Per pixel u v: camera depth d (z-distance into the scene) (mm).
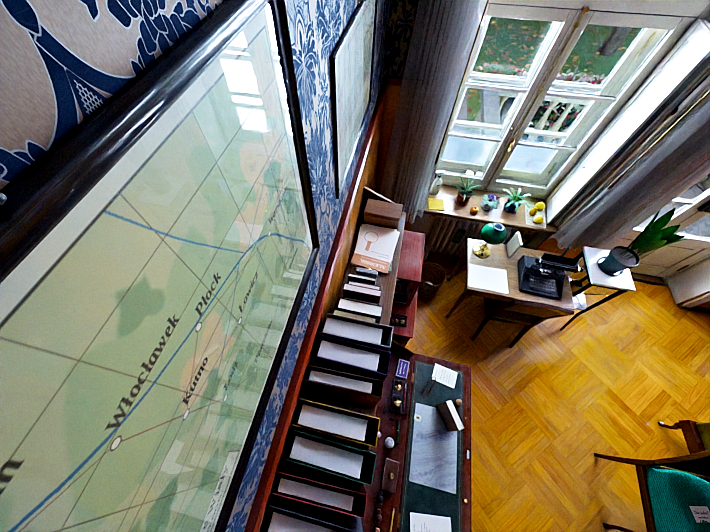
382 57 1522
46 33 155
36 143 159
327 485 791
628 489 2191
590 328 2840
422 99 1689
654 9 1508
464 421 1758
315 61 558
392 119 1969
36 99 156
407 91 1656
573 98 1921
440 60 1489
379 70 1502
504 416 2441
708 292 2722
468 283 2313
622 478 2225
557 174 2398
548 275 2245
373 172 2098
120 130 195
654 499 1805
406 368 1901
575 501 2153
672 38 1585
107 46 186
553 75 1835
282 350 670
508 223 2480
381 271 1485
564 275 2227
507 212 2544
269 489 726
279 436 778
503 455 2299
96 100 185
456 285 3088
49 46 157
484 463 2272
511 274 2356
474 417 2437
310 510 823
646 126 1710
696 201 2332
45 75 158
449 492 1580
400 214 1581
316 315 958
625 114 1856
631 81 1784
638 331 2824
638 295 3025
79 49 171
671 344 2759
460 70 1584
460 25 1383
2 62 141
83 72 175
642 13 1538
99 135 175
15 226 144
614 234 2357
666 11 1505
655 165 1716
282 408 814
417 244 1806
